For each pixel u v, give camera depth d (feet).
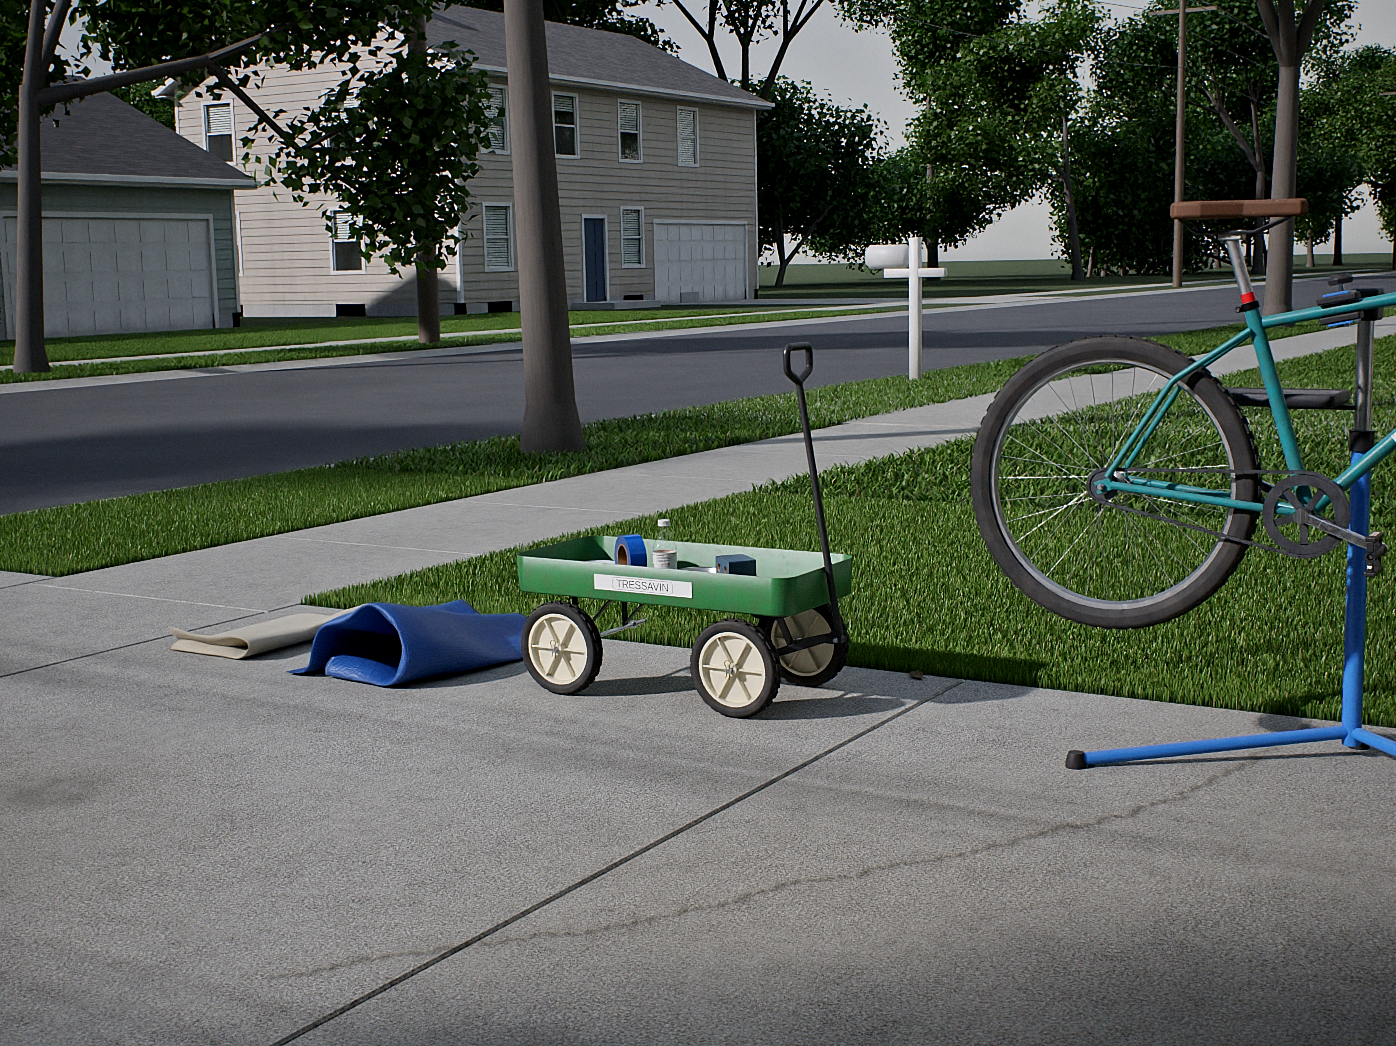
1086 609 13.111
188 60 69.830
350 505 27.836
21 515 27.451
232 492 29.807
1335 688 14.970
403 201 75.358
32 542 24.552
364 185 76.059
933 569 21.009
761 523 24.998
